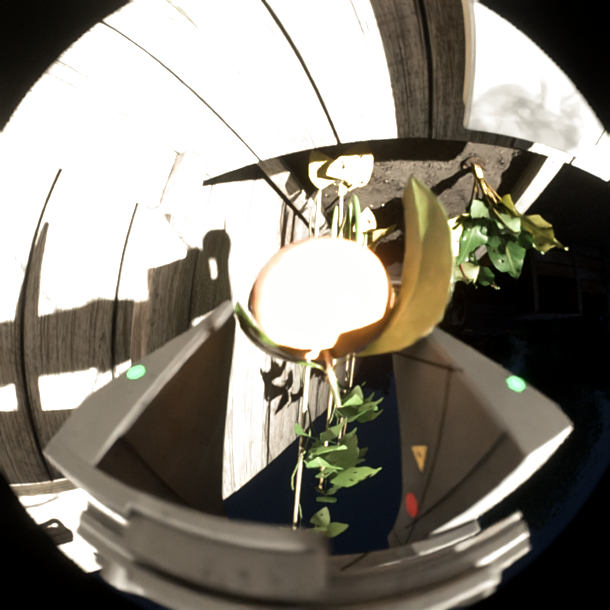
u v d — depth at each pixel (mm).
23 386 107
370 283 71
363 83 144
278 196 693
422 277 65
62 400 161
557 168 231
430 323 61
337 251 72
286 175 545
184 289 382
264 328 82
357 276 70
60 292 174
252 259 583
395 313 78
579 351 5539
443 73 105
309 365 87
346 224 456
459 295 2101
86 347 210
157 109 160
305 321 71
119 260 259
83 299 208
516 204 443
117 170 171
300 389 909
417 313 66
